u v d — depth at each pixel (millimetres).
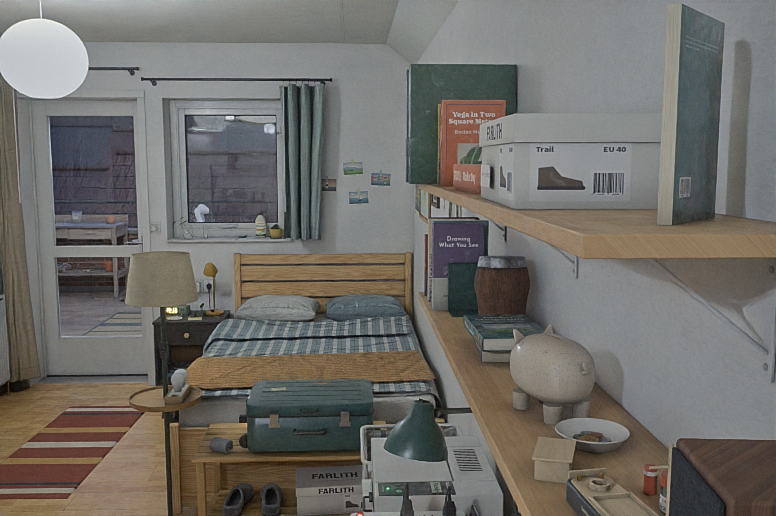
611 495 853
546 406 1166
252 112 5612
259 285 5505
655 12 1118
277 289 5515
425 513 1876
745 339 807
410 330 4712
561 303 1631
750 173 854
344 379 3423
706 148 817
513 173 1007
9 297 5267
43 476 3975
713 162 840
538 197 999
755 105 842
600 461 1029
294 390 3253
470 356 1579
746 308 864
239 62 5355
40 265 5713
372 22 4549
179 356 5562
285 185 5359
